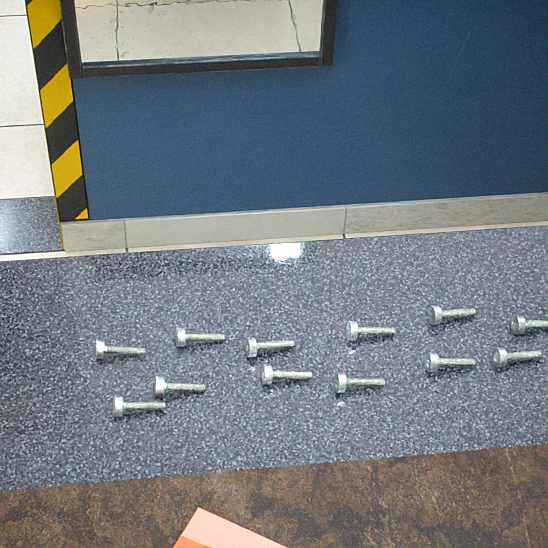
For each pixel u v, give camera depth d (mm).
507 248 744
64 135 1828
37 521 590
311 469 617
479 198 2049
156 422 638
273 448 628
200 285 713
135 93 1787
